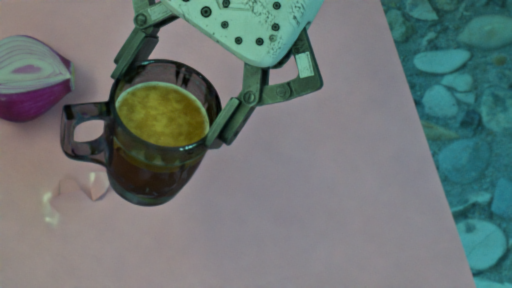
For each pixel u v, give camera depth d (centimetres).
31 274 106.1
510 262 105.6
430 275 105.2
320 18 117.8
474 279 105.0
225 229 107.6
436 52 115.8
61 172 110.6
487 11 117.8
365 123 112.3
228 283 105.2
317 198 108.9
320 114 112.9
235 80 114.8
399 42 116.4
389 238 106.9
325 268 105.7
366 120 112.5
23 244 107.5
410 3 118.5
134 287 105.3
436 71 114.8
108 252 106.9
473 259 105.9
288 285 105.0
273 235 107.3
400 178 109.6
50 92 109.1
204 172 110.3
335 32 117.1
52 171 110.7
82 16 118.6
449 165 110.2
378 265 105.7
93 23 118.1
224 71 115.3
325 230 107.4
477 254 106.1
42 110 109.7
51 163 111.1
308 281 105.2
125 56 95.7
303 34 93.2
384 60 115.4
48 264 106.5
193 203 108.9
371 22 117.5
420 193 108.8
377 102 113.3
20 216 108.8
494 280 104.9
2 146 112.1
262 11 91.9
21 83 109.9
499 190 108.9
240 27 92.2
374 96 113.6
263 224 107.8
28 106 108.6
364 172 110.0
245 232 107.5
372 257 106.0
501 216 107.7
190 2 93.4
